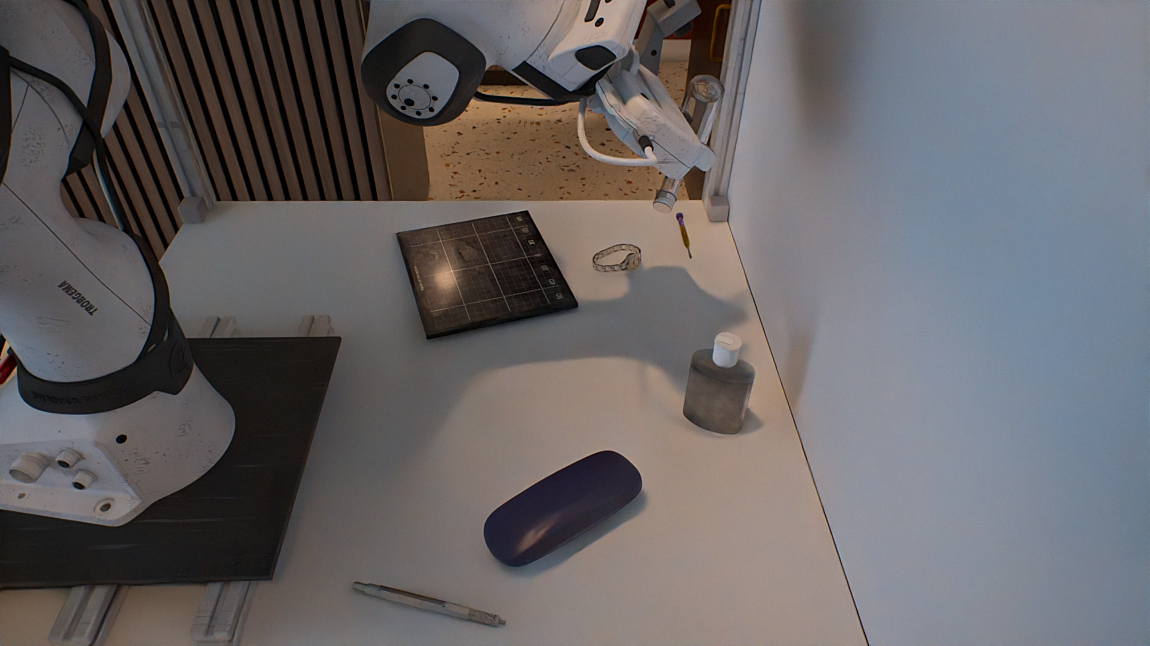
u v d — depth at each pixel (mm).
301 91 1556
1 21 464
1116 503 351
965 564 478
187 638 613
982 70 454
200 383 689
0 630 614
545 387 835
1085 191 369
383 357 864
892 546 580
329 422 789
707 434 790
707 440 784
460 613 627
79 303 546
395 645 614
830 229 699
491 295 930
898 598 571
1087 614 370
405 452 762
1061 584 389
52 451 629
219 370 791
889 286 580
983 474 458
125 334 587
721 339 726
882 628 598
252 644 611
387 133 1718
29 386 594
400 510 710
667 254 1029
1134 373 339
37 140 477
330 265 990
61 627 587
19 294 515
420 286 939
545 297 930
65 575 613
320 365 801
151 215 1740
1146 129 331
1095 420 363
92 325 562
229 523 653
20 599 634
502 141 2802
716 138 1035
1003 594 439
